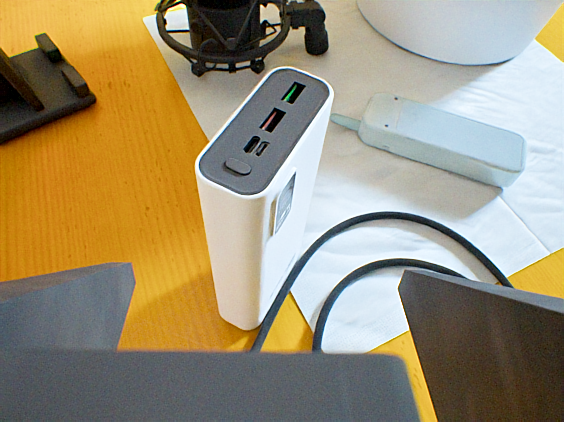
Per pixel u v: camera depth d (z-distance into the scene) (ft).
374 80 1.359
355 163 1.164
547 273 1.031
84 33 1.366
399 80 1.366
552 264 1.046
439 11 1.286
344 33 1.480
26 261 0.933
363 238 1.037
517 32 1.333
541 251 1.059
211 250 0.645
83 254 0.954
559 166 1.225
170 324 0.886
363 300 0.949
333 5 1.568
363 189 1.118
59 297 0.276
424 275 0.415
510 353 0.277
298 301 0.935
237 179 0.500
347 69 1.378
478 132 1.153
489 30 1.305
